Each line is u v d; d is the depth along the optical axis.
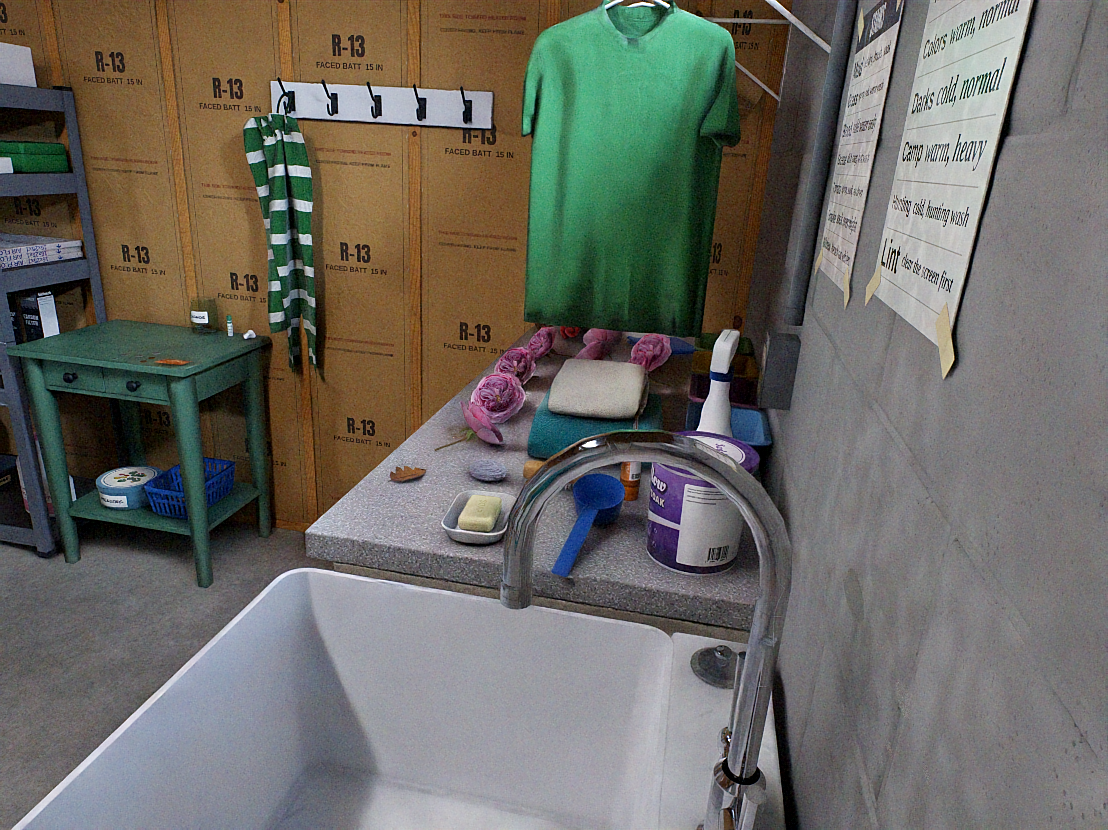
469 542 0.966
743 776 0.570
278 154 2.190
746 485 0.496
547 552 0.963
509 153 2.156
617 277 1.265
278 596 0.936
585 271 1.279
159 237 2.472
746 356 1.667
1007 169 0.376
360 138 2.230
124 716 1.835
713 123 1.149
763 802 0.490
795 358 1.017
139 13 2.242
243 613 0.867
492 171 2.183
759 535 0.505
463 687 0.962
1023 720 0.292
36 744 1.737
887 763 0.457
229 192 2.370
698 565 0.922
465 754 0.991
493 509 1.003
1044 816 0.269
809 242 0.979
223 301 2.503
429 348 2.408
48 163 2.331
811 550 0.778
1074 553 0.271
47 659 2.013
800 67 1.479
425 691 0.976
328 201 2.314
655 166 1.195
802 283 0.998
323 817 0.968
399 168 2.237
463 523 0.977
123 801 0.694
